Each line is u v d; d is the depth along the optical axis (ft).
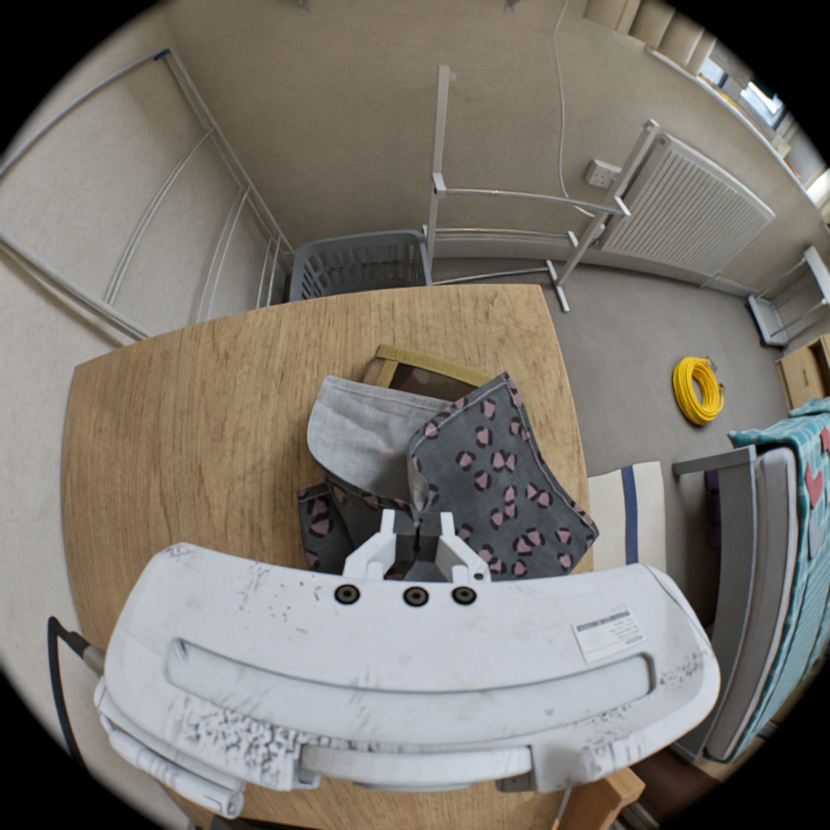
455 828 0.323
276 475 0.659
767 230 1.926
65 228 0.543
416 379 0.638
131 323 0.990
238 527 0.625
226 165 1.708
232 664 0.180
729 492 2.044
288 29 0.772
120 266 0.923
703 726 1.008
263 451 0.672
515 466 0.627
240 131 1.592
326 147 2.014
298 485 0.654
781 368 3.356
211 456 0.666
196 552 0.283
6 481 0.353
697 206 2.048
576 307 3.571
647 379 3.336
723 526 2.066
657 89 0.964
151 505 0.627
